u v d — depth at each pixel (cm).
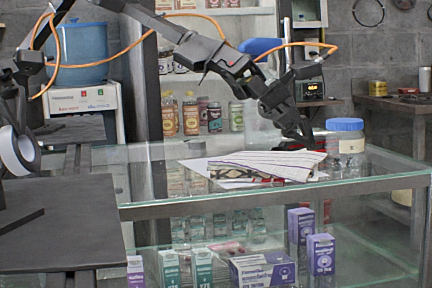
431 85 332.8
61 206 75.8
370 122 341.0
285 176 99.6
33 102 133.3
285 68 261.5
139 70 257.3
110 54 305.0
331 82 337.6
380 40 340.4
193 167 114.5
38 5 291.4
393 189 103.6
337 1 329.6
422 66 341.4
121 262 56.7
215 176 102.0
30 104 132.5
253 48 125.2
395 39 342.7
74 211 73.5
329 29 331.6
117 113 276.2
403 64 347.3
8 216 69.0
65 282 54.7
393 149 355.6
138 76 261.0
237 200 96.8
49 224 68.6
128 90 290.1
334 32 332.9
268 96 115.2
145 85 248.1
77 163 106.6
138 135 276.9
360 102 333.7
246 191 96.9
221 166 102.5
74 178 90.3
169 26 114.7
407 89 335.7
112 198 78.8
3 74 90.9
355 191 101.8
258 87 114.7
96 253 59.1
